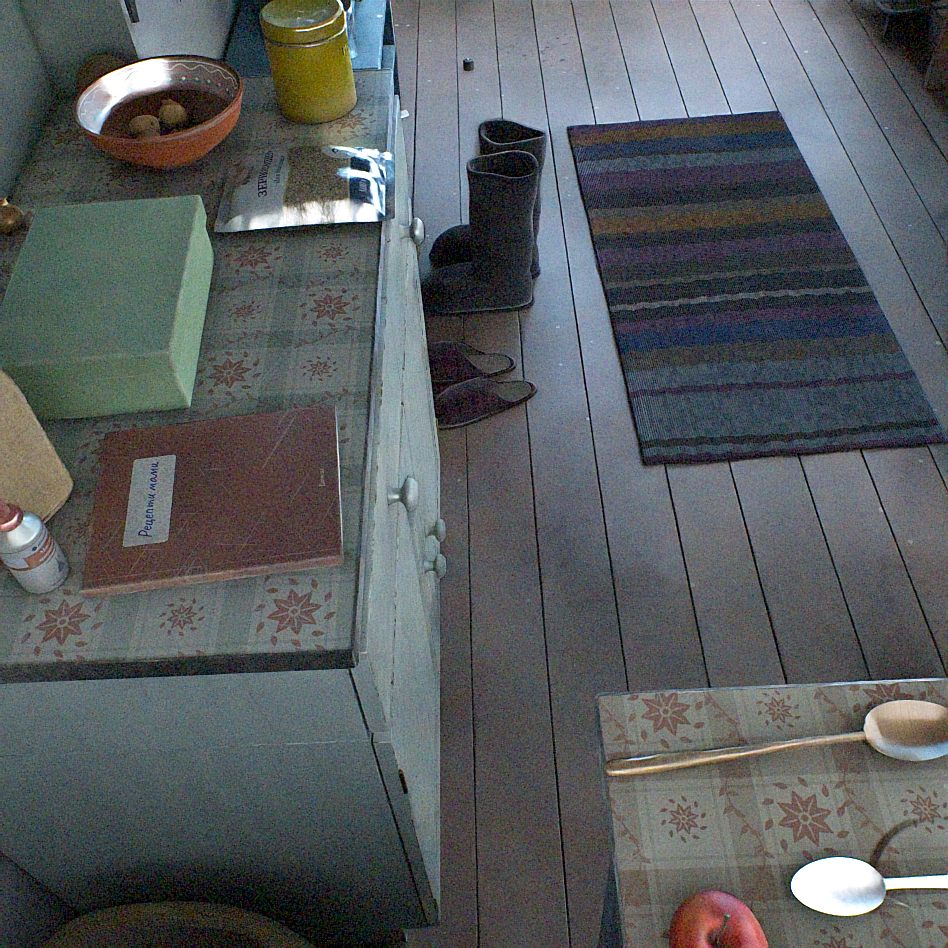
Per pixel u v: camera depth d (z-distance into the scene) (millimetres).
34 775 889
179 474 806
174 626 723
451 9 3297
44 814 963
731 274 2288
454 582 1764
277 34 1106
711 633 1670
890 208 2442
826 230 2382
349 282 982
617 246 2379
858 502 1839
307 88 1151
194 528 769
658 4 3247
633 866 690
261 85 1258
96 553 758
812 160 2598
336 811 976
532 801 1492
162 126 1183
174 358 824
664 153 2640
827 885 673
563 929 1370
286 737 839
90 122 1123
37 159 1165
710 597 1717
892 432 1940
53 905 1201
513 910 1390
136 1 1655
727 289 2254
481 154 2099
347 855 1079
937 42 2721
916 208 2436
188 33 1949
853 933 654
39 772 884
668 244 2377
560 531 1828
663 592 1729
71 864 1080
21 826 987
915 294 2222
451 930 1376
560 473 1922
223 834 1019
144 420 867
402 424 1110
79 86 1184
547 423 2013
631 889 680
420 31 3201
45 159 1165
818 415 1980
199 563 746
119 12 1178
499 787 1509
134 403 863
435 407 1993
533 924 1376
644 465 1925
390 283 1046
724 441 1945
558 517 1850
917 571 1732
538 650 1664
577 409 2035
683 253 2350
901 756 722
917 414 1968
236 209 1025
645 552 1788
